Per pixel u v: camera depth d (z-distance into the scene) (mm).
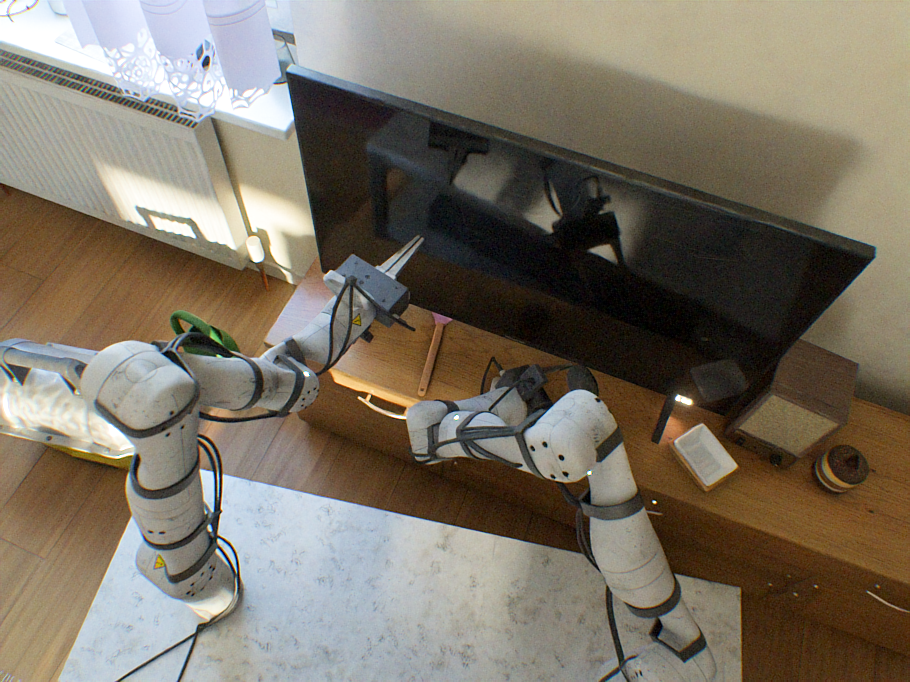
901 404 1626
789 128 1162
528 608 1297
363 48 1365
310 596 1285
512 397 1185
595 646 1268
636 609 935
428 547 1347
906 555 1360
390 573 1316
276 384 953
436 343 1547
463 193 1180
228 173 1892
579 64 1215
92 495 1844
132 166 1861
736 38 1072
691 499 1398
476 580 1319
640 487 1418
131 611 1252
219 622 1251
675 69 1154
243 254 2078
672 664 958
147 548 1000
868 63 1026
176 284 2224
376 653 1240
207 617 1204
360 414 1716
